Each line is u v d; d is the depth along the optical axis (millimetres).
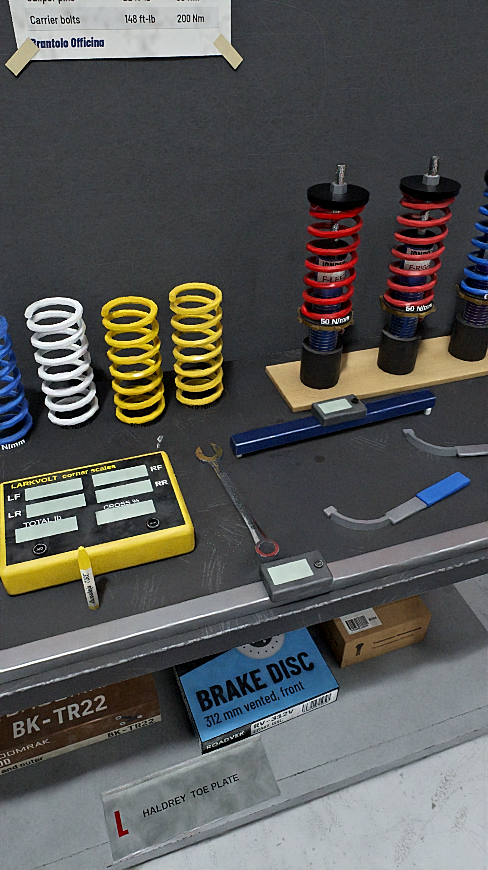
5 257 976
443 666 1463
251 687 1351
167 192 998
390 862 1308
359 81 992
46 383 1003
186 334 1166
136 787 1238
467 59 1028
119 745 1306
